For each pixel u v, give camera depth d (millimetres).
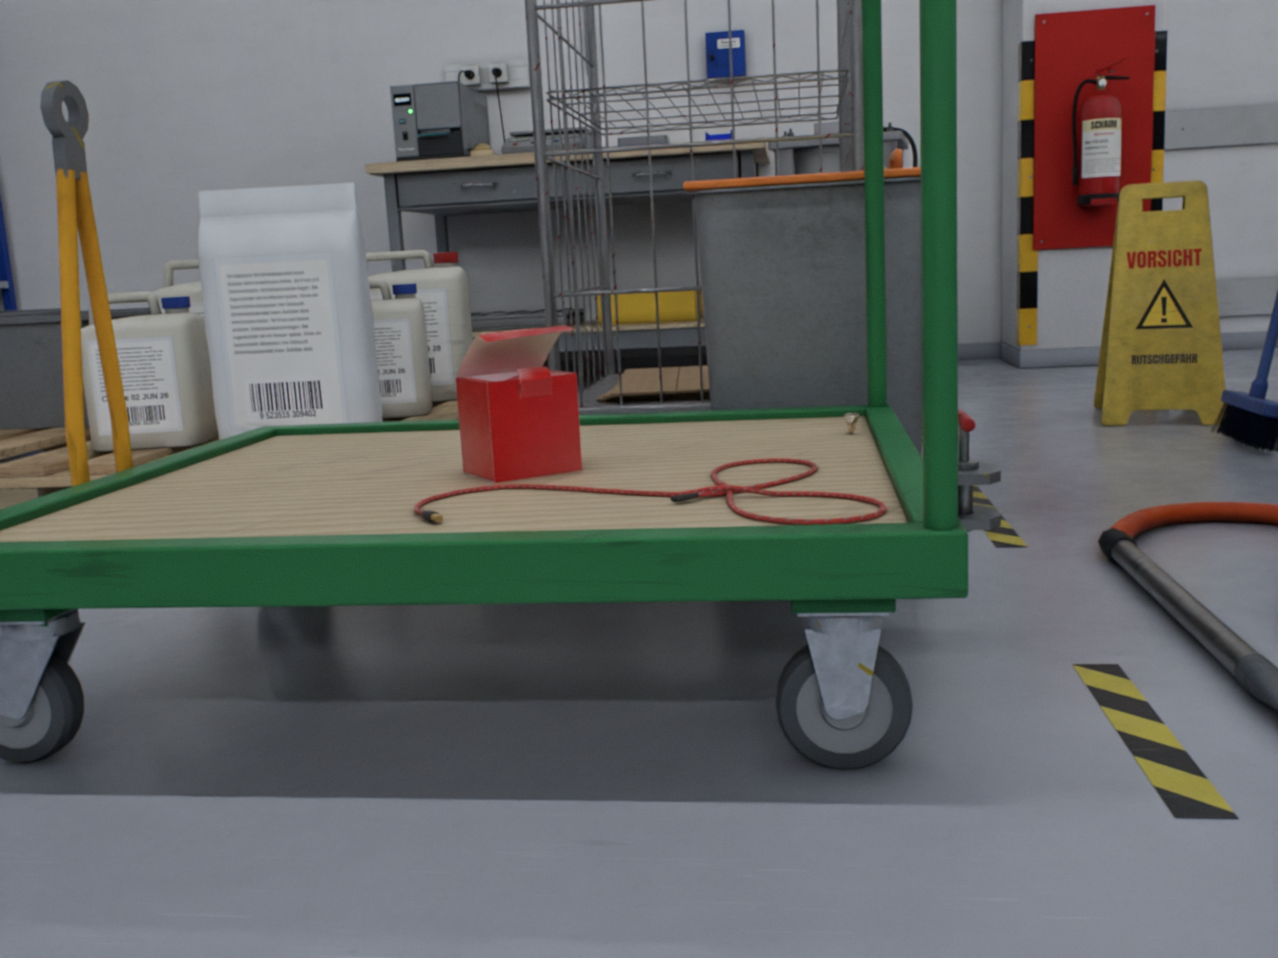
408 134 4523
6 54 5302
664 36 4911
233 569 1034
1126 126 4308
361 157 5175
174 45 5192
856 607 1012
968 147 4834
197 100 5225
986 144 4823
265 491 1362
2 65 5314
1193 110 4677
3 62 5311
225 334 2342
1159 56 4261
